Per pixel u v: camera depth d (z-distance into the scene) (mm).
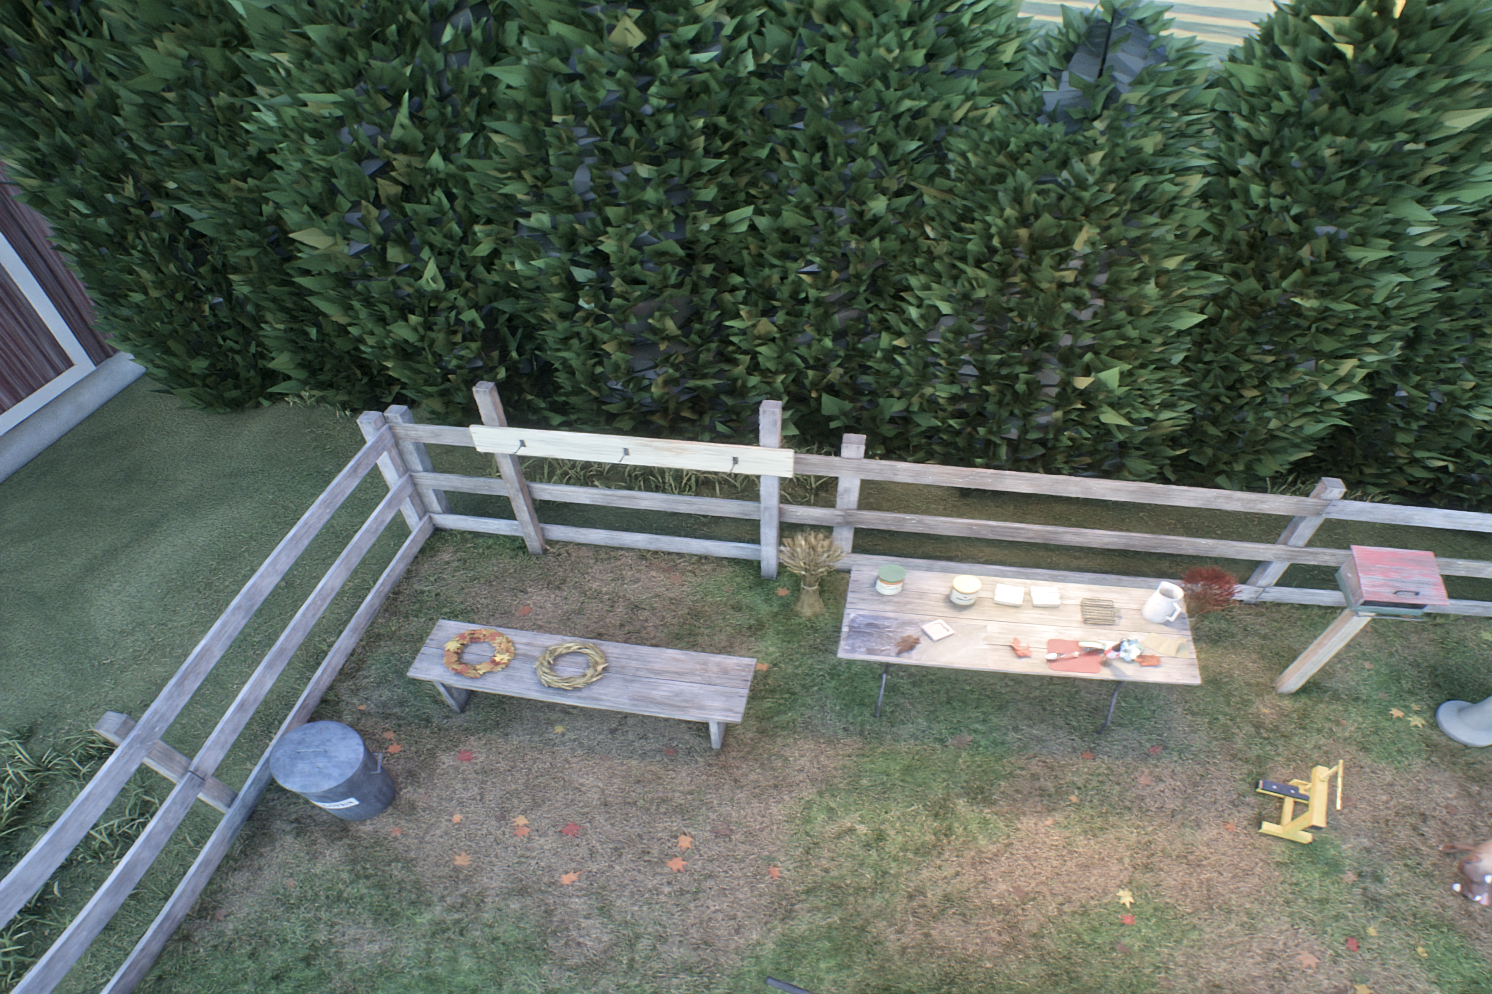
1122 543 4333
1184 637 3587
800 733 3996
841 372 4752
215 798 3276
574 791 3724
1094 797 3652
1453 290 3870
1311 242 3563
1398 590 3178
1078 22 3658
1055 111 3766
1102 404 4140
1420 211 3261
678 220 4115
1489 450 4474
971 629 3663
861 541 5091
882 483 5529
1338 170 3347
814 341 4416
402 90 3757
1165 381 4423
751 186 4262
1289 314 3910
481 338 4723
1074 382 4080
